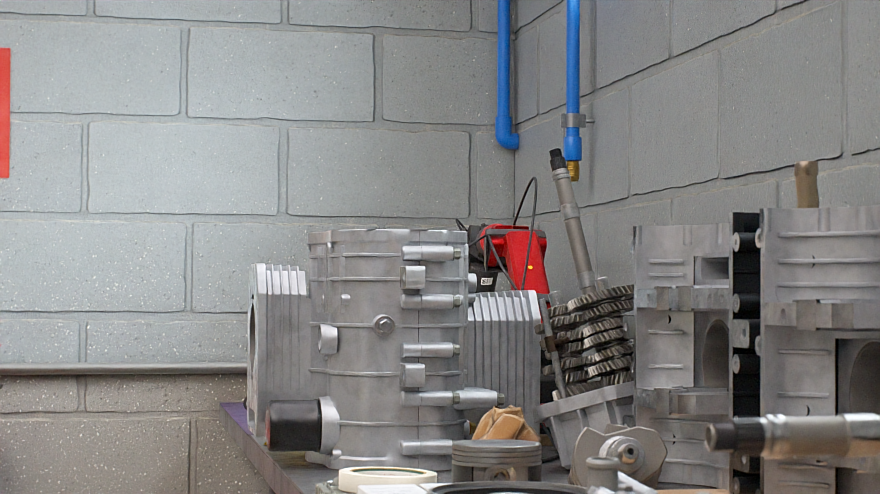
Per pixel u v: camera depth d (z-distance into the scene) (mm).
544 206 3170
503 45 3380
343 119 3357
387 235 2000
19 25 3235
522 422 1924
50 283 3231
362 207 3359
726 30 2226
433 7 3401
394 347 1998
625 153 2664
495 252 2546
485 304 2175
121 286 3258
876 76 1783
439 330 2012
